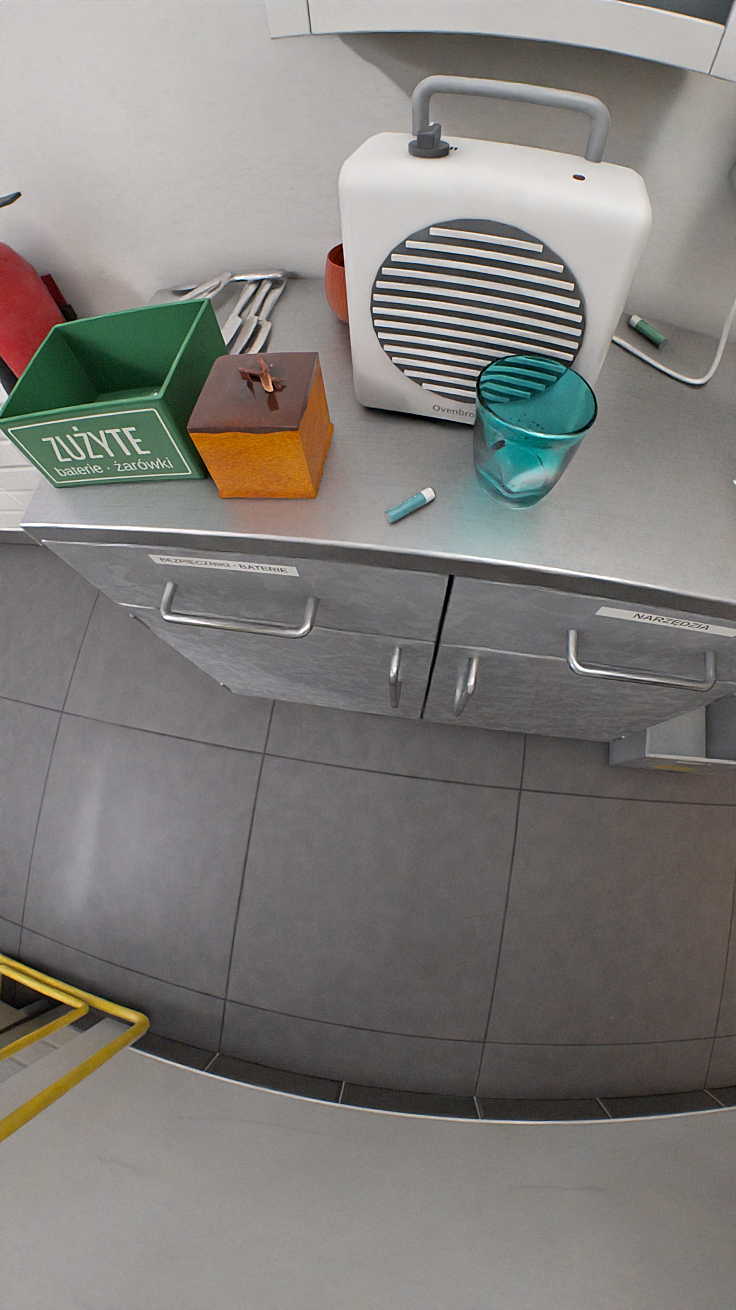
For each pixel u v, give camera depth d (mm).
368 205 236
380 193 227
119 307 538
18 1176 379
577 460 392
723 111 235
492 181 210
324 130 323
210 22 223
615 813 1046
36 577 1290
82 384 408
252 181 376
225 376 323
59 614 1247
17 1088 552
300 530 375
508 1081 858
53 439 335
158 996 933
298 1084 827
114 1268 300
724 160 274
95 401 434
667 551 363
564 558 362
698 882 982
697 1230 404
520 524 372
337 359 439
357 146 337
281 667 769
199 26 225
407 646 582
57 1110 540
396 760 1104
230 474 359
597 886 996
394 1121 740
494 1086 856
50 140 305
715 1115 699
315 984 948
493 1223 466
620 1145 646
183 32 229
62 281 486
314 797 1082
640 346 445
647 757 900
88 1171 436
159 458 366
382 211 238
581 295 260
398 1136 690
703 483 385
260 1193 489
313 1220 451
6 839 1048
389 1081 869
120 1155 491
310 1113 733
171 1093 696
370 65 261
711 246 359
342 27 180
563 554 363
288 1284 335
